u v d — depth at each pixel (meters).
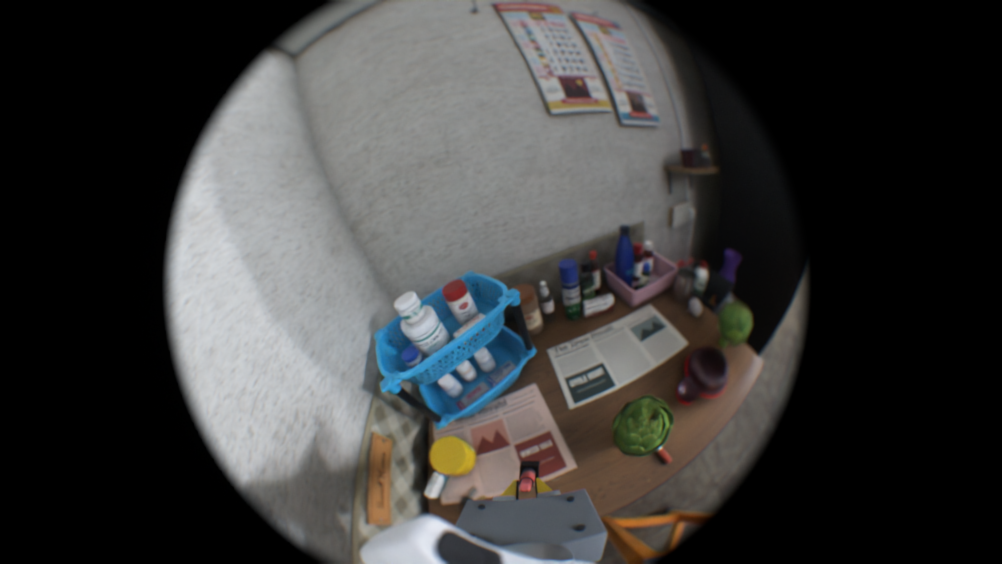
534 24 0.190
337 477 0.141
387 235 0.487
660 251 0.639
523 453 0.299
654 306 0.458
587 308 0.525
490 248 0.550
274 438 0.091
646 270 0.460
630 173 0.467
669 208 0.539
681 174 0.462
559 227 0.542
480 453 0.323
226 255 0.098
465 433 0.376
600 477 0.197
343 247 0.414
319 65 0.159
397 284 0.565
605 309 0.522
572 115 0.374
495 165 0.438
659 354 0.339
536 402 0.393
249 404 0.082
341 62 0.186
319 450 0.149
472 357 0.579
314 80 0.187
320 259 0.322
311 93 0.211
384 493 0.184
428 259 0.541
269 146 0.157
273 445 0.083
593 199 0.507
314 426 0.168
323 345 0.267
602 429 0.278
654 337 0.381
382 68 0.242
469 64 0.280
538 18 0.173
